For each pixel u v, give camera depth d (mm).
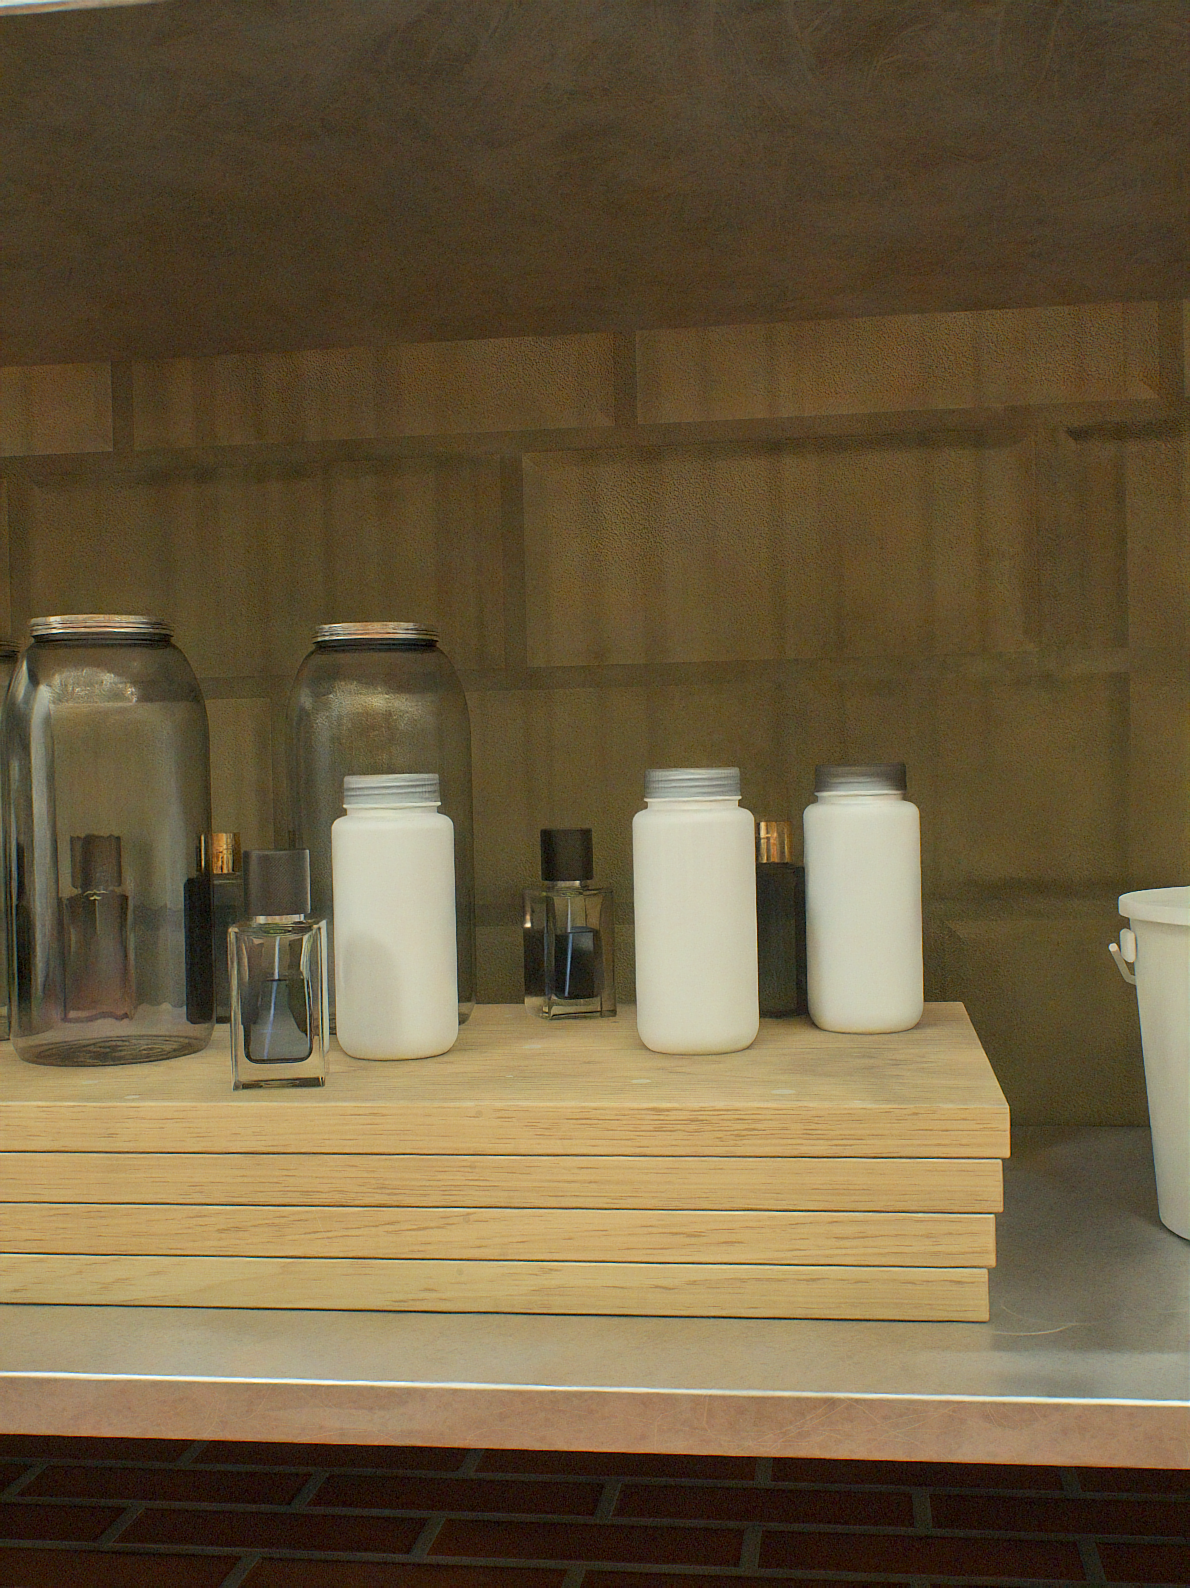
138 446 1483
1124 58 881
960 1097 897
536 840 1441
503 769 1444
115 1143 941
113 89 890
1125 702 1375
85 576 1491
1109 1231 1043
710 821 1039
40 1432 840
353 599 1459
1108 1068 1381
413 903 1047
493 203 1083
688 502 1420
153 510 1482
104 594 1489
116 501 1486
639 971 1064
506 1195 912
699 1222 898
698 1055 1045
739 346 1412
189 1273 936
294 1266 928
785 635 1410
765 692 1413
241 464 1470
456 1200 916
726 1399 794
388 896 1044
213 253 1173
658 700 1425
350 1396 818
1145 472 1370
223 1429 827
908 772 1399
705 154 1005
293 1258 929
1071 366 1377
